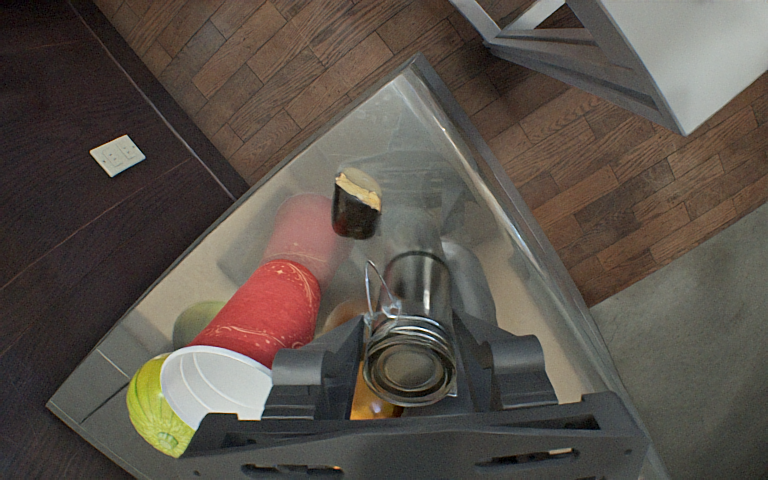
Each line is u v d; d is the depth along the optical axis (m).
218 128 1.039
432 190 0.248
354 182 0.249
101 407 0.398
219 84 0.980
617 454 0.112
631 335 1.283
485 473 0.113
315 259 0.278
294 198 0.257
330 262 0.278
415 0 0.861
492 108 0.973
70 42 0.748
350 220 0.233
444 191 0.248
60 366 0.480
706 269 1.141
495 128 0.997
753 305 1.193
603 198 1.062
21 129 0.569
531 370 0.146
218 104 1.007
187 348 0.179
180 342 0.329
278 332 0.213
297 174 0.249
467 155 0.242
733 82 0.170
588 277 1.185
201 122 1.033
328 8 0.880
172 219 0.818
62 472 0.408
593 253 1.145
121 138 0.773
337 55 0.935
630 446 0.111
